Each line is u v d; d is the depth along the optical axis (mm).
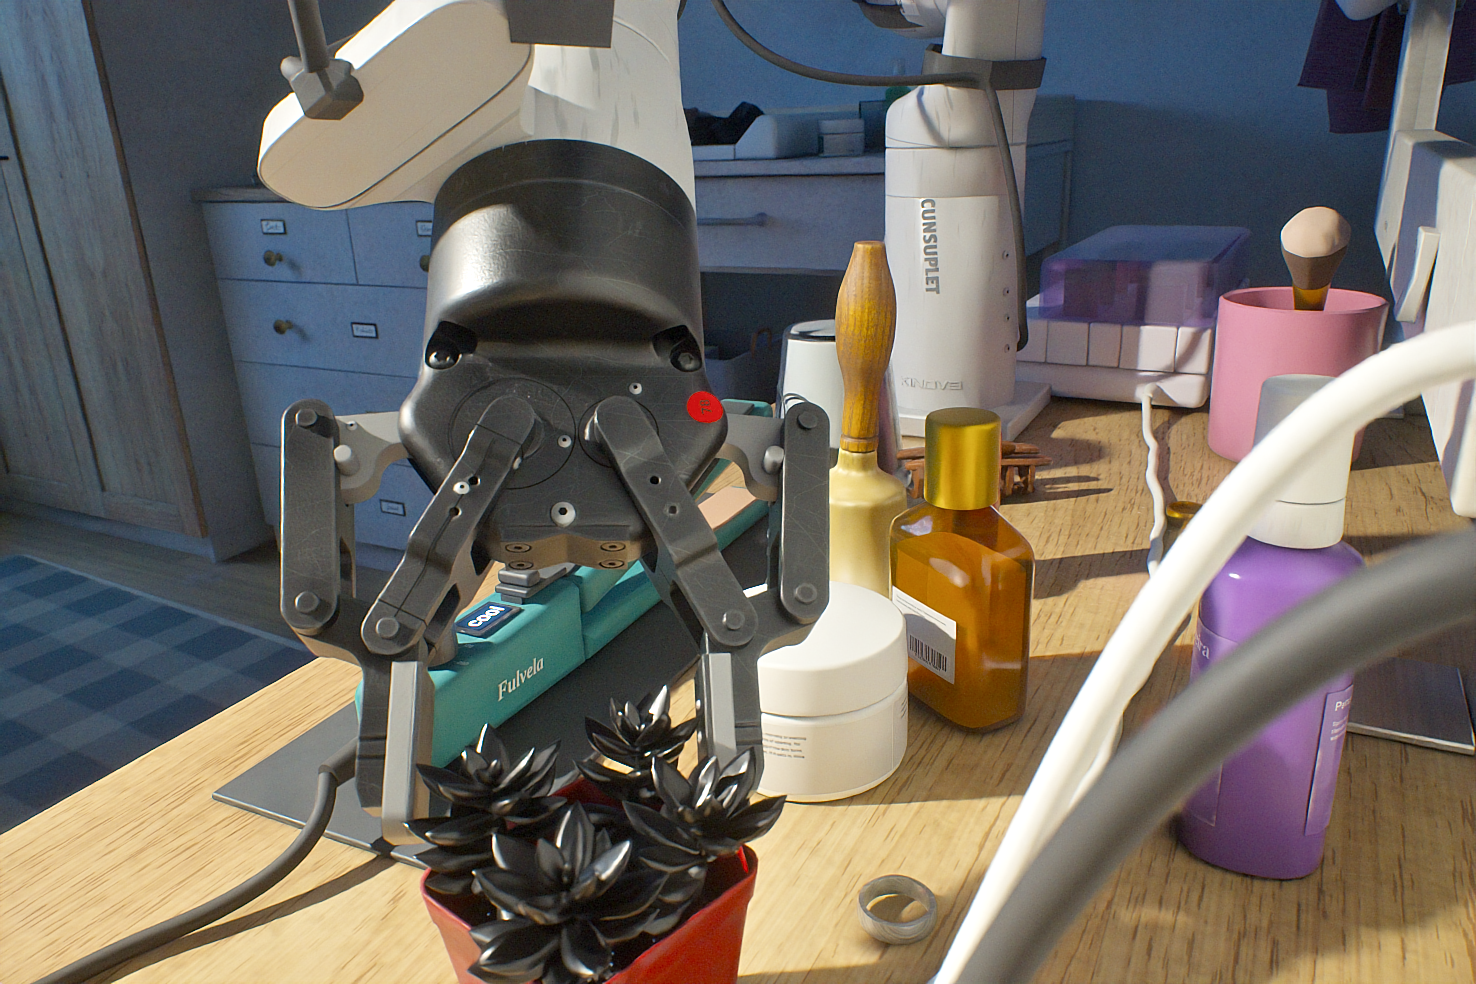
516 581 408
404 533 2348
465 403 268
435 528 247
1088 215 1937
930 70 652
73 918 309
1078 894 91
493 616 396
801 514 266
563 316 265
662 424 273
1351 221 1751
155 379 2406
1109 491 611
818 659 333
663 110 297
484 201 269
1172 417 748
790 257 1588
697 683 259
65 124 2285
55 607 2340
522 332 270
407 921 302
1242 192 1811
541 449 266
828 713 333
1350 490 597
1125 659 143
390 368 2208
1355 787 343
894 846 325
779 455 272
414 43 242
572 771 364
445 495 251
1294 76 1725
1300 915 290
